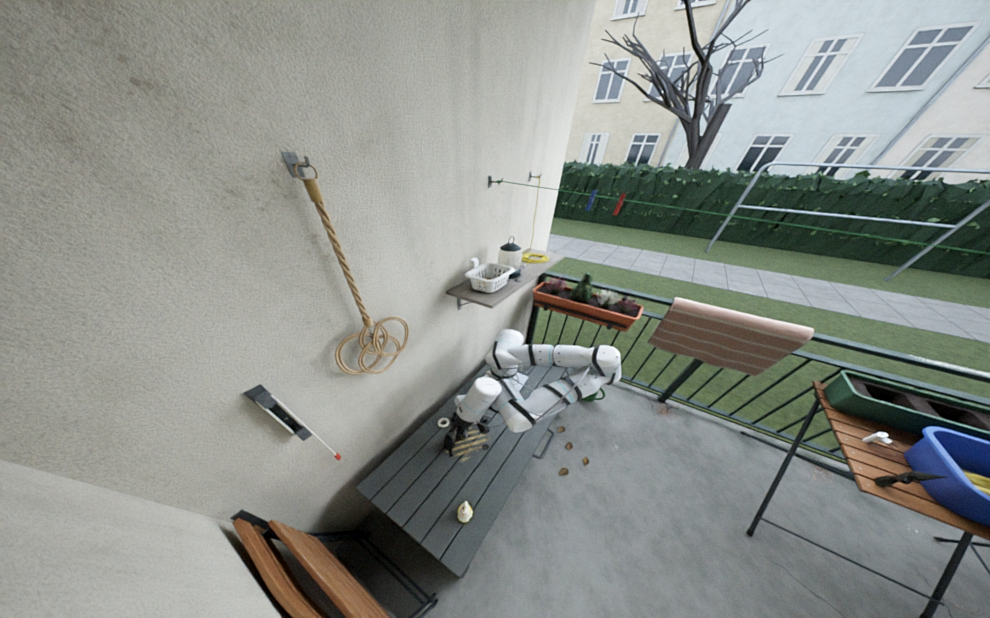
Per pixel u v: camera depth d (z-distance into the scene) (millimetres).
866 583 1115
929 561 1182
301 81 426
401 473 1015
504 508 1310
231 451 595
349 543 1179
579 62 1068
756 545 1214
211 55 346
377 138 560
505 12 683
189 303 432
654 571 1129
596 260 4309
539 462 1508
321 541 910
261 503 725
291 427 686
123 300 374
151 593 342
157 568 383
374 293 730
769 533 1254
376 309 761
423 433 1159
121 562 349
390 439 1138
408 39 526
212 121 370
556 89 1019
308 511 902
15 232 292
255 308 512
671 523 1277
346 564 1113
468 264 1046
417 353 1024
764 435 1694
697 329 1427
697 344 1465
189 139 361
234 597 448
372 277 702
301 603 535
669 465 1514
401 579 1086
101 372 387
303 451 768
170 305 415
